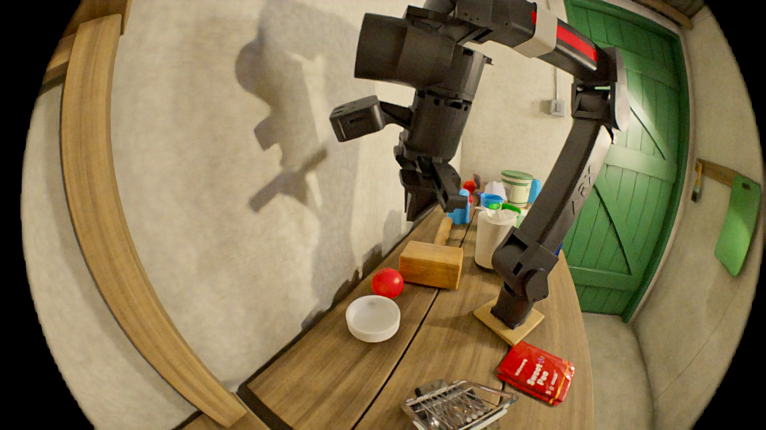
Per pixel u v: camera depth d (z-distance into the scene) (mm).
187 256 151
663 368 335
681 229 564
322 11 230
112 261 60
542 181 1039
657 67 473
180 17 87
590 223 1010
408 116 207
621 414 347
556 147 951
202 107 144
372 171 429
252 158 208
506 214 429
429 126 193
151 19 61
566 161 238
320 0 220
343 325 321
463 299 377
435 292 399
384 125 195
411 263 408
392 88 440
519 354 245
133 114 84
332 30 258
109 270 57
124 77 64
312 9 215
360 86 347
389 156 479
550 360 221
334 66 284
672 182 616
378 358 265
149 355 72
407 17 145
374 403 200
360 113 183
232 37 144
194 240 158
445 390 208
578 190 222
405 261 411
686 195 528
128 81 70
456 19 137
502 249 283
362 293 397
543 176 1029
